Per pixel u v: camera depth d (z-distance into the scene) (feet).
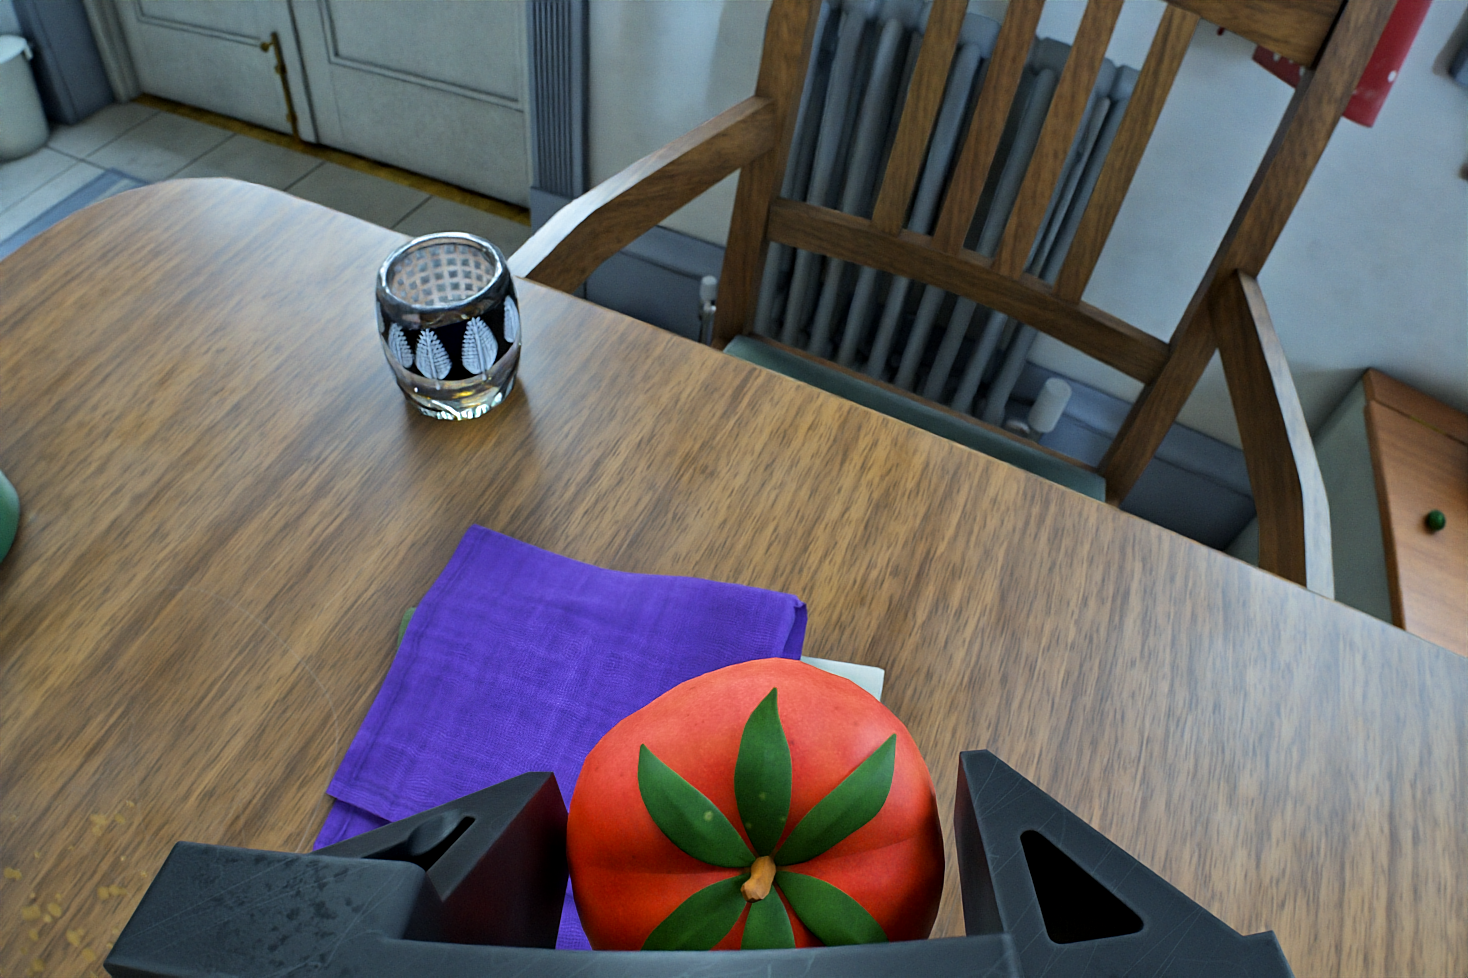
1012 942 0.208
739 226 2.624
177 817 0.778
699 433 1.225
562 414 1.218
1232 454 3.934
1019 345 3.601
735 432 1.234
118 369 1.173
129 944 0.213
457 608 0.946
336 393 1.195
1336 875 0.869
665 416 1.238
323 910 0.229
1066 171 2.977
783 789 0.345
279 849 0.780
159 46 5.927
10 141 5.568
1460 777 0.965
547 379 1.260
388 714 0.879
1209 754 0.971
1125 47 2.908
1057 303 2.433
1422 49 2.385
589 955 0.215
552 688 0.889
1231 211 3.159
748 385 1.299
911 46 3.274
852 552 1.120
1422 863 0.880
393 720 0.872
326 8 5.061
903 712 0.978
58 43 5.595
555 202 4.552
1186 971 0.258
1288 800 0.934
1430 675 1.077
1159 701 1.017
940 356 3.834
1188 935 0.271
